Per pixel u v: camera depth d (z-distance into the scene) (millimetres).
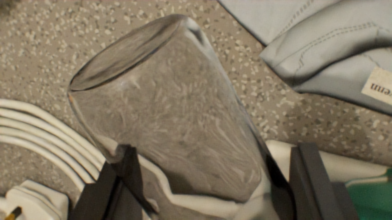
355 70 252
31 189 372
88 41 305
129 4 283
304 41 250
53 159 357
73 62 316
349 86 258
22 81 340
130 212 133
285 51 258
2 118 358
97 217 109
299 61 257
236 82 282
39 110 341
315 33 246
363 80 253
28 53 326
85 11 295
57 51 317
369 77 248
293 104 276
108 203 116
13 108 355
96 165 344
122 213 122
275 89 275
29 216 362
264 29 256
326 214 107
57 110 341
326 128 275
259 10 250
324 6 238
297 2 240
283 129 285
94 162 343
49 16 306
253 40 266
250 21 257
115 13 289
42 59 324
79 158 347
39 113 340
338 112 268
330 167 270
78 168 353
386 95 249
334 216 106
